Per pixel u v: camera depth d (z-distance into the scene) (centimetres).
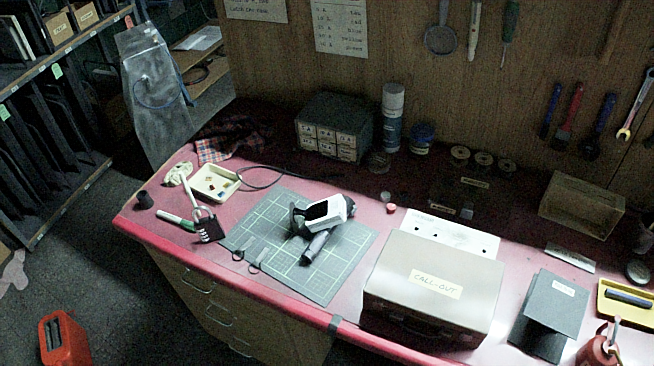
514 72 81.2
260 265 83.0
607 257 76.3
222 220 93.3
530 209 88.4
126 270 185.6
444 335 66.2
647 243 72.2
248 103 127.4
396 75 97.2
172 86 193.1
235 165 106.7
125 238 200.3
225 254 86.4
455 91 92.3
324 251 84.9
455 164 100.5
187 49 289.4
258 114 122.5
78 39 189.1
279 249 86.0
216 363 151.0
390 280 70.7
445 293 67.7
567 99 78.5
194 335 160.2
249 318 105.3
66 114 219.1
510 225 85.7
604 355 55.2
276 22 101.4
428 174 99.0
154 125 200.7
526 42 74.9
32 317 165.8
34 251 196.7
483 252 81.5
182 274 98.5
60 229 207.8
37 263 190.4
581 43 68.2
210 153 110.7
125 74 215.2
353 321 73.4
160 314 167.8
